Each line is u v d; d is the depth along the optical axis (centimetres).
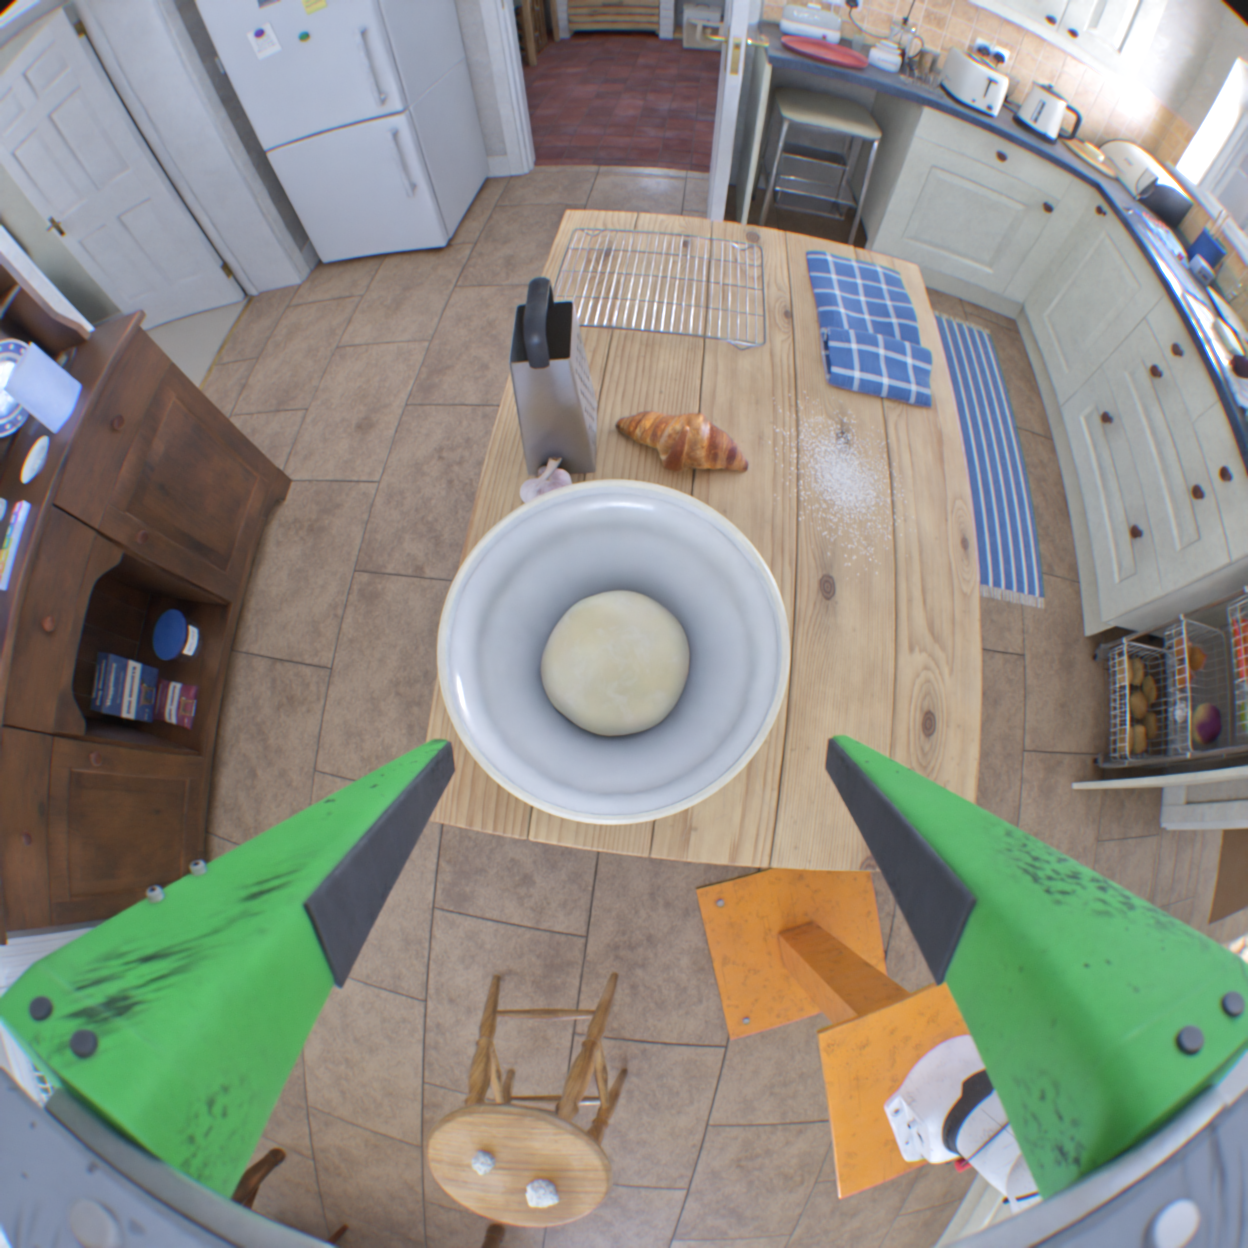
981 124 89.6
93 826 84.3
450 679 46.8
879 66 92.9
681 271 72.9
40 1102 45.3
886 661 59.0
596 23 246.9
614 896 131.9
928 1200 98.4
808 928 123.7
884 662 59.0
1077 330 127.8
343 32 74.8
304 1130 111.2
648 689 51.4
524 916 130.9
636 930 129.7
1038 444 160.0
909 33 86.2
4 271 41.5
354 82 96.8
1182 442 87.4
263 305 184.5
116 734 105.1
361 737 142.0
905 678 58.5
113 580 123.8
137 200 108.0
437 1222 103.0
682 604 56.8
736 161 179.3
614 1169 111.0
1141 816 128.2
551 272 73.4
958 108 88.4
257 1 48.8
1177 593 97.0
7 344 57.8
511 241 184.2
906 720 57.5
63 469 68.3
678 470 62.4
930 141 106.7
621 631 51.9
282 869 7.3
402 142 126.7
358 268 185.4
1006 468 156.7
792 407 66.6
